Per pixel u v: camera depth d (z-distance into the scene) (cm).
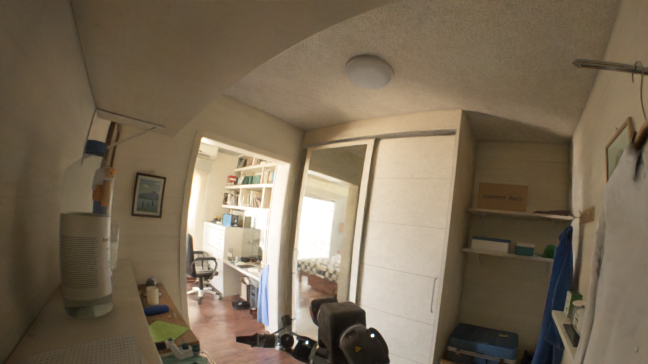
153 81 20.5
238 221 380.0
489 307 211.1
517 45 91.1
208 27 14.9
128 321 16.1
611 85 78.4
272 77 125.8
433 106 165.5
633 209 37.6
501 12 73.1
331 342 61.1
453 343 171.5
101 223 14.1
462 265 211.7
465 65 113.7
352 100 163.1
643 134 31.5
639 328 29.1
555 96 125.9
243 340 63.8
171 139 107.0
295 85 138.8
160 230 108.6
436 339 163.6
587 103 121.5
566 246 133.4
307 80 133.7
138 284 90.6
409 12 79.1
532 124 169.4
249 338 65.6
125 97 21.1
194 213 332.9
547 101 133.6
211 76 24.6
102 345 9.1
